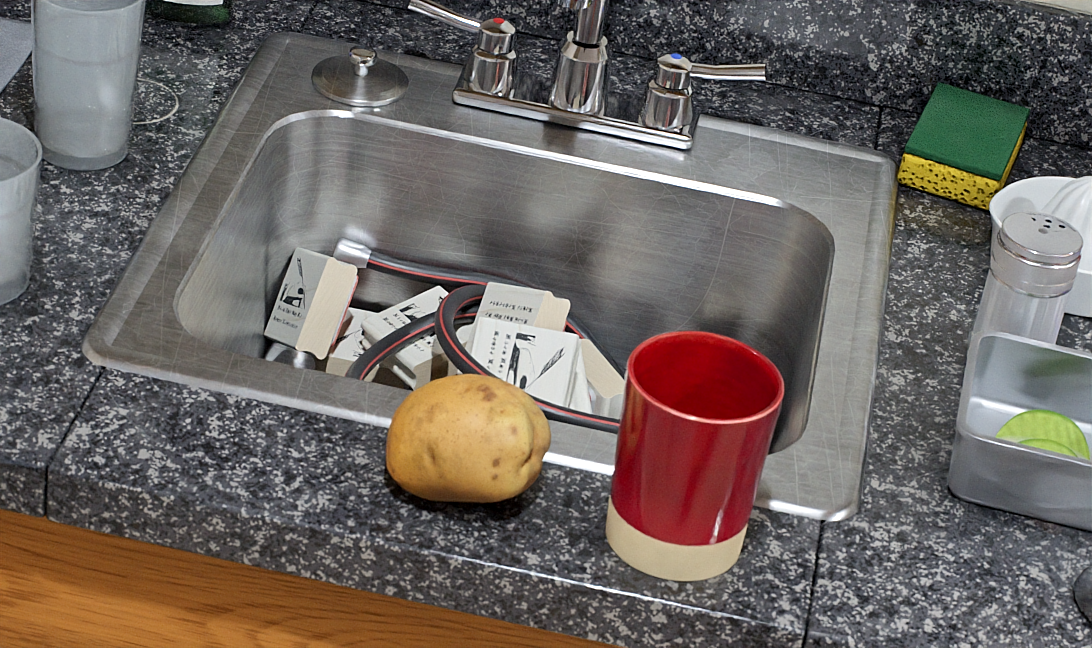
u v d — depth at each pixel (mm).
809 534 1451
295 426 1468
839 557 1437
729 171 1773
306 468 1438
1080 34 1829
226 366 1503
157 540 1420
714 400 1422
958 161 1767
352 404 1487
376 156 1780
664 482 1364
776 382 1379
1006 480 1478
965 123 1814
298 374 1507
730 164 1781
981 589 1430
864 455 1518
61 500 1417
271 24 1864
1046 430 1542
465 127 1773
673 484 1362
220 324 1674
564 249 1792
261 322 1793
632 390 1357
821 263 1731
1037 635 1403
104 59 1789
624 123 1783
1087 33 1828
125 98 1748
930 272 1704
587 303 1809
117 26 1831
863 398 1563
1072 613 1423
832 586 1415
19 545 1467
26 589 1484
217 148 1703
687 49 1888
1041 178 1752
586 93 1778
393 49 1857
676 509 1371
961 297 1683
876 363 1602
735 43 1878
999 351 1561
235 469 1428
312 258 1775
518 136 1773
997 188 1768
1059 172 1843
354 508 1414
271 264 1791
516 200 1780
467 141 1764
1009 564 1453
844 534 1455
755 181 1766
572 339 1661
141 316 1533
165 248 1597
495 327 1668
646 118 1786
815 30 1862
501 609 1405
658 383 1412
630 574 1400
